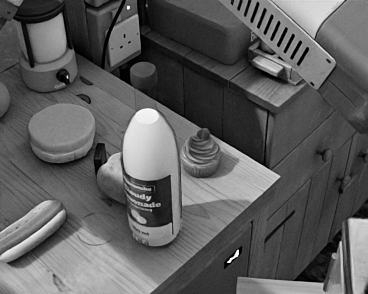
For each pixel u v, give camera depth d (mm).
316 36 409
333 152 1447
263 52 1138
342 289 550
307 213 1508
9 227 851
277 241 1434
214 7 1176
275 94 1096
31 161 1000
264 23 450
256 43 1161
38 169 984
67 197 934
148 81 683
